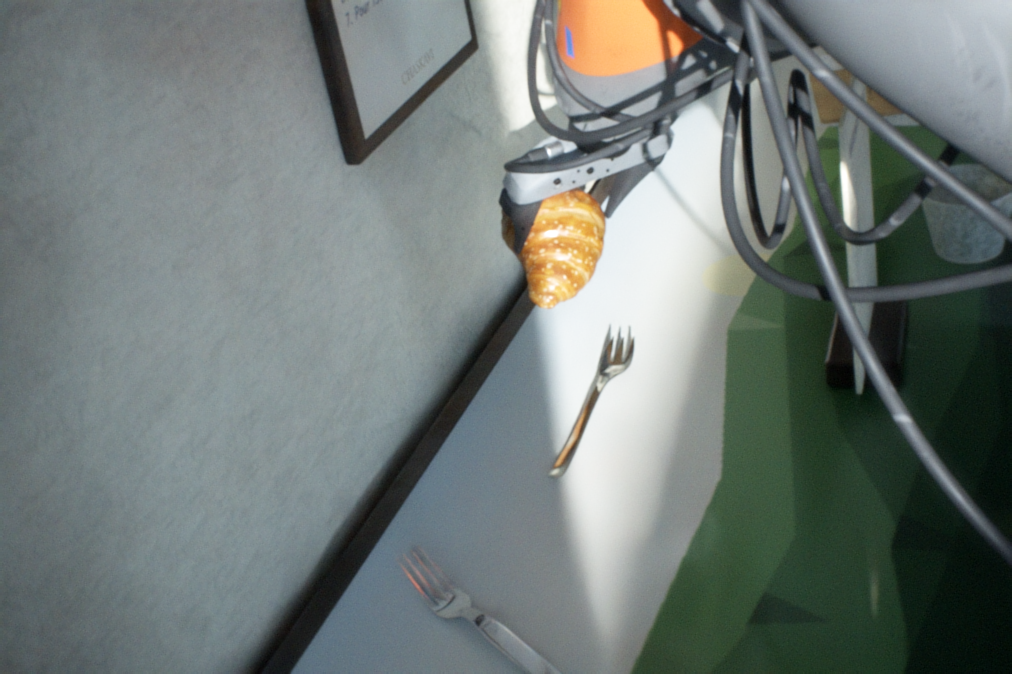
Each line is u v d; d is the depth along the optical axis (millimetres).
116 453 799
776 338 1151
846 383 1066
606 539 964
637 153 1063
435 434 1120
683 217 1378
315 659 910
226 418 899
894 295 545
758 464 1007
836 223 666
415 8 1095
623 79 908
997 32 453
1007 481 941
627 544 955
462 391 1170
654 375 1135
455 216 1207
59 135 748
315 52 987
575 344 1201
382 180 1084
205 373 877
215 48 877
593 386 1137
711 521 960
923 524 918
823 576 892
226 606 905
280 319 955
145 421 823
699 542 943
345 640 921
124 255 801
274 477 954
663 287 1261
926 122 506
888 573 884
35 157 732
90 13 768
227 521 904
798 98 701
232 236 900
